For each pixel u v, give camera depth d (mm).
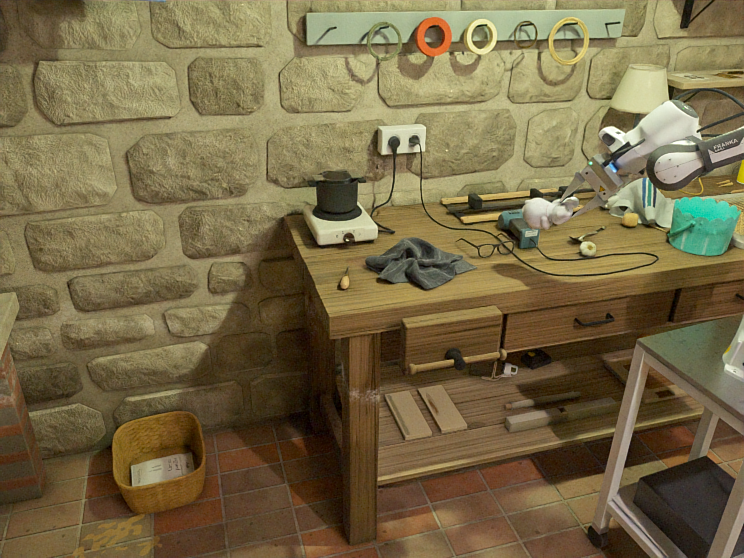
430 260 1826
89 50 1836
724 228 1916
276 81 2022
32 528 2110
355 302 1676
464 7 2075
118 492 2256
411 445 2162
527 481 2334
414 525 2146
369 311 1640
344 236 1945
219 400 2477
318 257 1911
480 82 2198
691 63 2408
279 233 2242
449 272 1814
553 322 1886
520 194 2367
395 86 2121
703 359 1658
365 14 1965
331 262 1883
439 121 2225
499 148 2338
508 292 1741
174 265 2198
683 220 1954
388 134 2129
